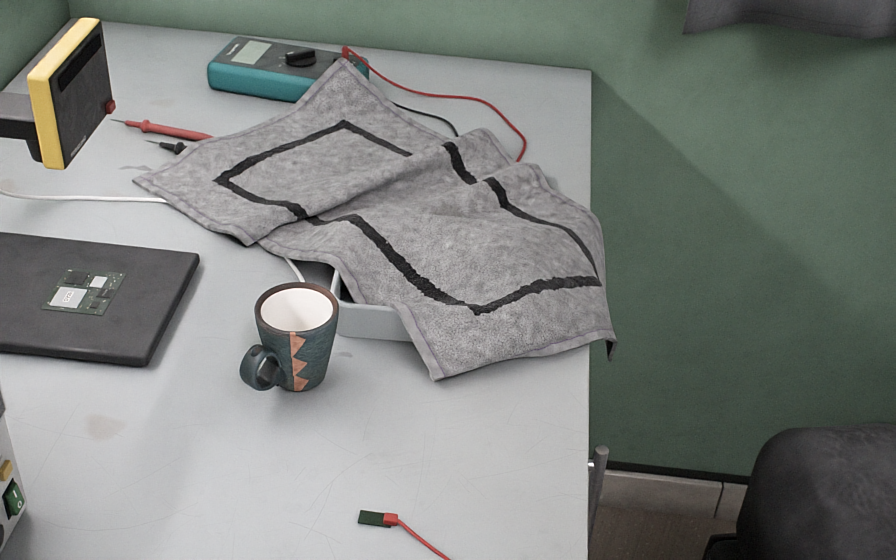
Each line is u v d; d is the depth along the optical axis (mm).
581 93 1343
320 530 776
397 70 1360
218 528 771
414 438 854
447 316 918
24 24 1298
